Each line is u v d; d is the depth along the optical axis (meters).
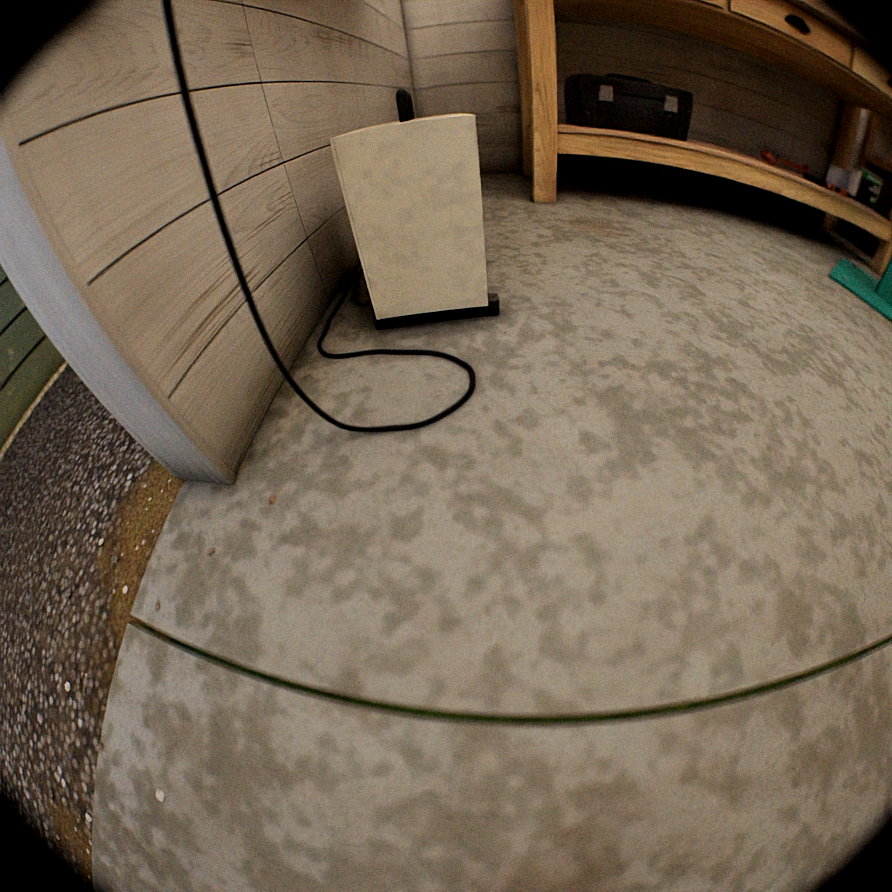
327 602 0.295
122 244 0.200
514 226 0.809
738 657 0.217
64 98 0.080
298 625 0.282
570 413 0.404
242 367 0.402
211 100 0.237
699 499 0.317
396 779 0.197
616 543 0.303
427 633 0.273
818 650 0.194
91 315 0.186
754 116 0.809
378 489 0.366
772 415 0.369
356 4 0.447
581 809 0.168
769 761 0.150
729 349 0.456
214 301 0.338
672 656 0.232
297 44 0.334
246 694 0.240
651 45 0.722
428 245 0.429
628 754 0.190
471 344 0.502
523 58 0.832
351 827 0.170
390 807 0.182
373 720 0.229
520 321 0.528
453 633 0.271
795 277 0.631
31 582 0.301
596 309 0.537
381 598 0.295
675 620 0.250
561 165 1.248
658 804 0.157
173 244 0.260
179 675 0.246
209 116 0.245
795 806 0.111
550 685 0.236
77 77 0.079
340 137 0.305
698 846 0.122
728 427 0.367
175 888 0.093
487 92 1.024
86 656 0.244
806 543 0.261
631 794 0.168
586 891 0.119
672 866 0.117
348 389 0.469
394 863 0.150
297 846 0.154
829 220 0.962
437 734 0.220
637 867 0.125
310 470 0.390
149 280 0.241
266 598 0.299
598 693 0.226
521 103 0.987
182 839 0.135
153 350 0.261
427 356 0.494
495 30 0.797
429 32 0.817
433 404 0.434
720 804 0.141
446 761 0.206
